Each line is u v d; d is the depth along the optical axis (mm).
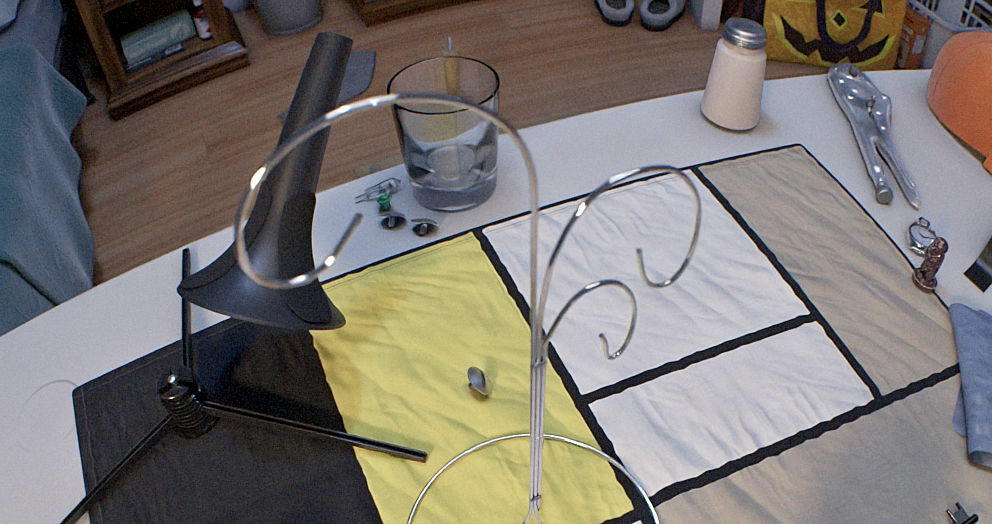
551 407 496
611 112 628
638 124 619
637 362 506
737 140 607
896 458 466
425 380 510
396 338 527
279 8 1896
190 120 1842
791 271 537
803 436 477
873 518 450
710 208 568
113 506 485
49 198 1241
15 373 546
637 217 565
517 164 600
